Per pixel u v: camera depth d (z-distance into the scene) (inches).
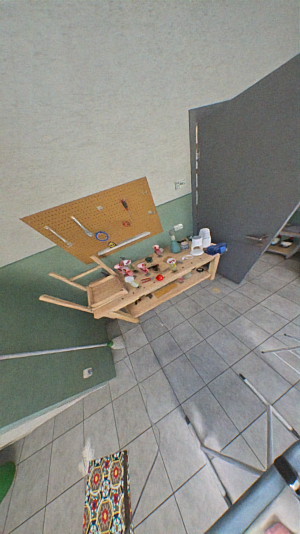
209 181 39.18
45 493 31.40
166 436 33.28
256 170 28.08
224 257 58.65
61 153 24.83
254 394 34.86
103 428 37.44
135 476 29.94
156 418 36.21
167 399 38.62
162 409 37.27
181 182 39.80
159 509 26.27
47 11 16.05
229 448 29.54
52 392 27.71
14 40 16.32
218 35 23.61
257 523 11.50
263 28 25.62
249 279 64.79
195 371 42.03
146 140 29.42
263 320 48.47
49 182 26.87
